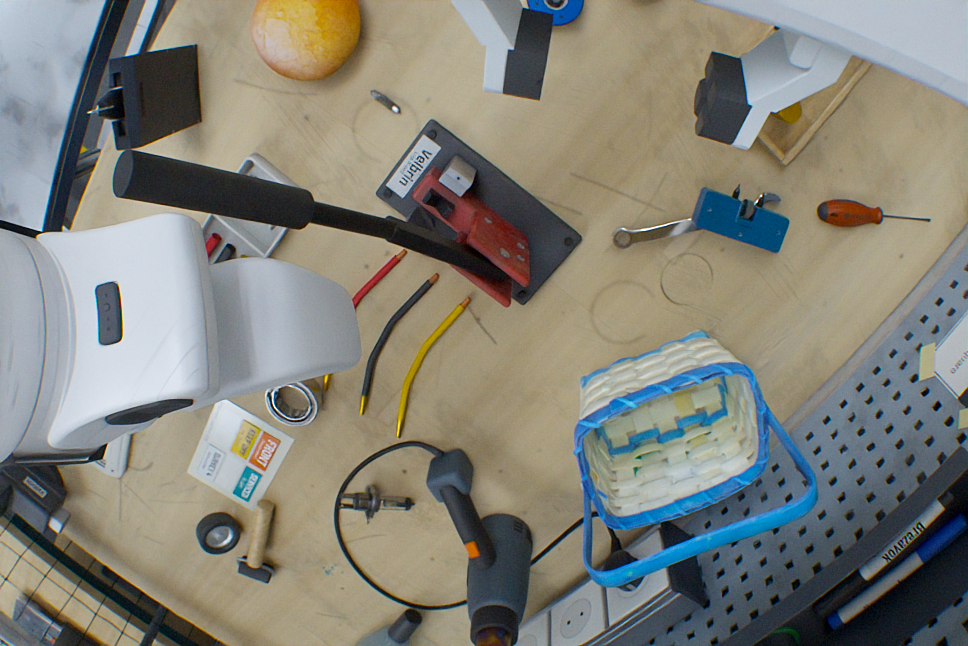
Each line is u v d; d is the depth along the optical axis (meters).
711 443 0.648
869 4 0.095
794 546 0.532
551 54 0.545
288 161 0.612
